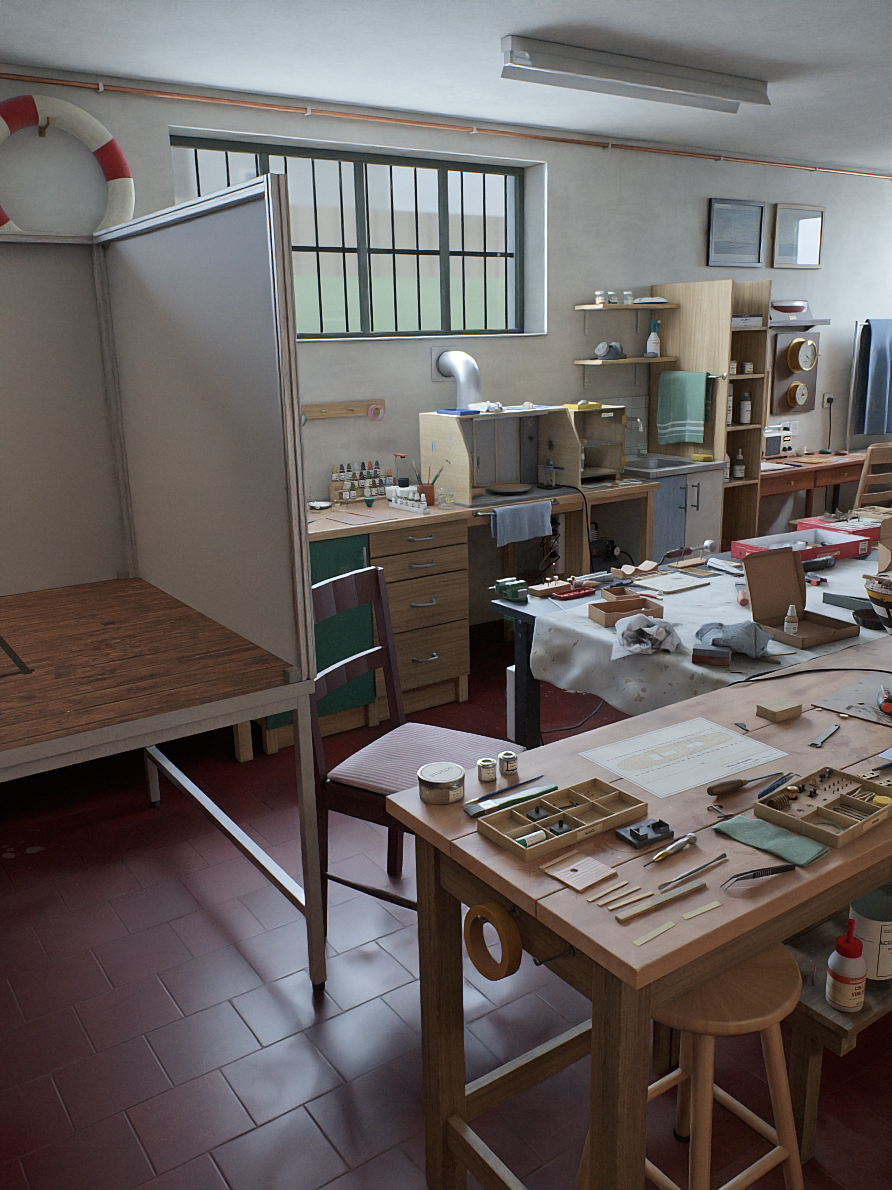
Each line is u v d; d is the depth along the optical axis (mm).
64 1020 2260
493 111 4143
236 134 3785
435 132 4212
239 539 2374
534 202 4684
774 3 2845
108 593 2918
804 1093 1781
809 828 1429
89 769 3587
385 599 2642
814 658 2245
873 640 2319
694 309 4886
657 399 5182
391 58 3314
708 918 1243
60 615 2694
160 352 2616
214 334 2296
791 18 2988
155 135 3574
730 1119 1932
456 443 3980
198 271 2314
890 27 3103
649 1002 1275
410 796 1591
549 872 1353
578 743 1780
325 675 2455
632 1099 1296
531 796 1566
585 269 4822
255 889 2779
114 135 3496
